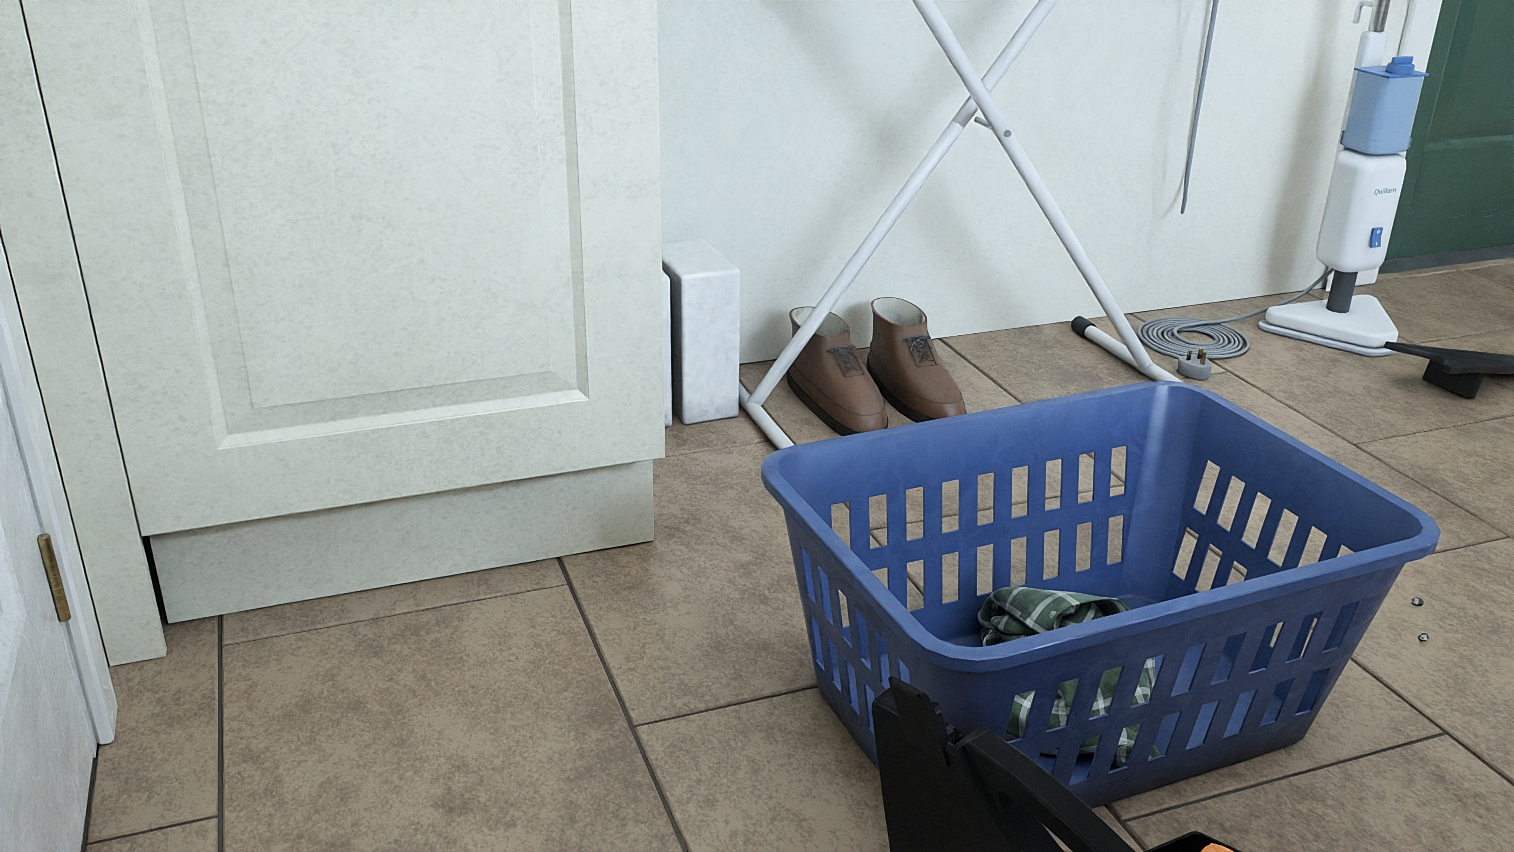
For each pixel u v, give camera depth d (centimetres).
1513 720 138.7
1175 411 152.1
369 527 154.3
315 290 134.0
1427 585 162.3
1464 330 240.3
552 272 142.3
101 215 124.0
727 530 171.9
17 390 114.5
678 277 190.5
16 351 114.0
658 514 175.4
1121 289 242.8
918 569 163.9
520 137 134.5
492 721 136.2
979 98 186.0
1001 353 227.3
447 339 141.0
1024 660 104.8
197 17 119.8
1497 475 188.9
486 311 141.2
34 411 117.7
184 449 136.2
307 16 122.9
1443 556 168.5
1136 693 132.0
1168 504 154.4
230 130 124.8
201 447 136.7
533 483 159.4
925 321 208.7
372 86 127.5
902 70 209.1
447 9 126.9
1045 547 169.2
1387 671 146.2
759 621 153.2
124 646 143.1
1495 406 210.4
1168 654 115.5
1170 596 155.1
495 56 130.3
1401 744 135.5
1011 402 209.2
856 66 206.1
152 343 130.6
